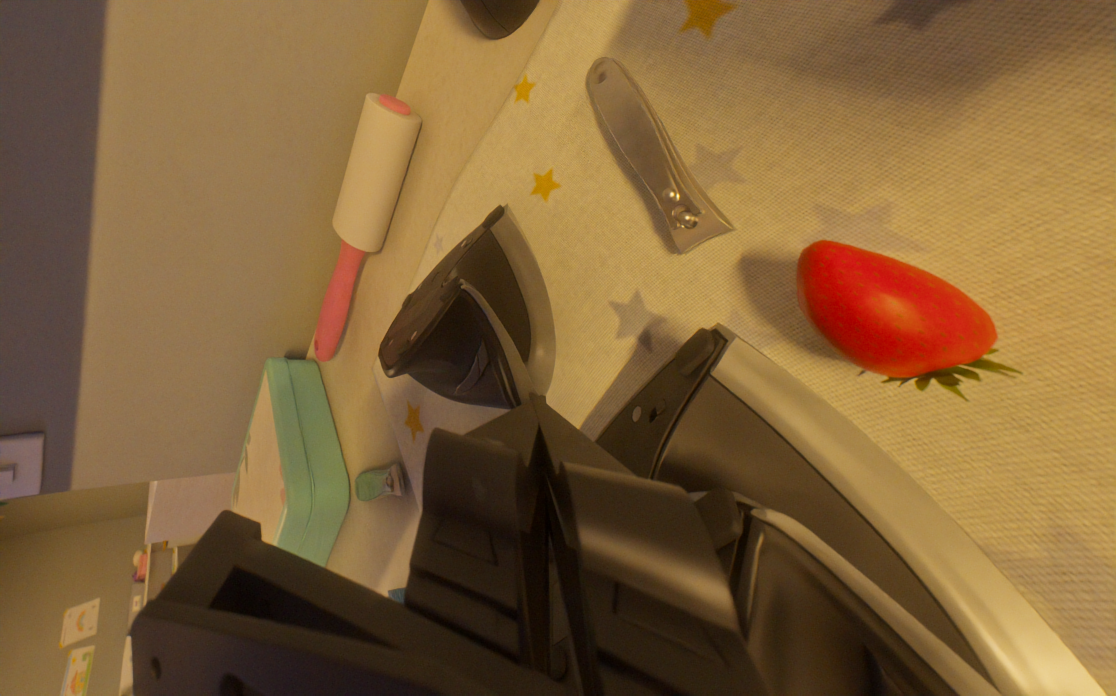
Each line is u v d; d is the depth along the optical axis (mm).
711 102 166
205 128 377
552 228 221
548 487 121
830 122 140
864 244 132
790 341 142
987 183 120
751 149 155
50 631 3922
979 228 120
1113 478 108
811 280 124
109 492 4410
